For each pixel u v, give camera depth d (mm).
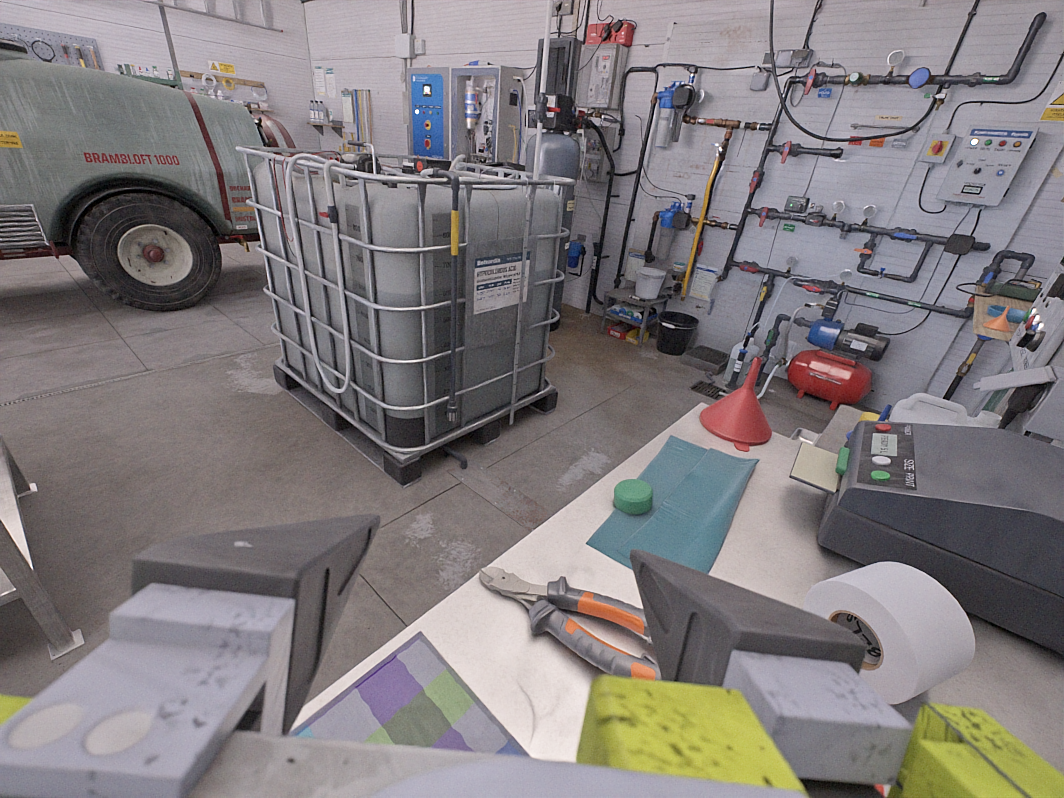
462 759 63
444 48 4265
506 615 430
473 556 1596
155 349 2735
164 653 66
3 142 2422
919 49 2257
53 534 1521
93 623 1275
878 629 366
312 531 105
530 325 2116
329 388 1938
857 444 573
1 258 2765
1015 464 480
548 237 1918
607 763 53
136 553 1486
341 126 5643
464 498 1848
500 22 3793
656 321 3510
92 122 2668
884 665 365
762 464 685
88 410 2142
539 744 340
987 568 448
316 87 5816
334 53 5364
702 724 58
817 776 72
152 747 53
